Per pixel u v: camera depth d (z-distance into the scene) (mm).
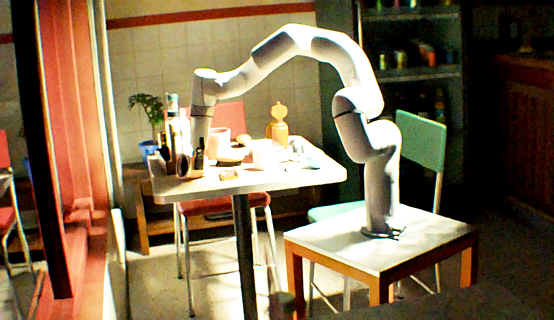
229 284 3035
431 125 2263
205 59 3645
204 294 2943
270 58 1847
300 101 3834
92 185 2471
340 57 1734
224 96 1925
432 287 2841
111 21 3470
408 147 2441
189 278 2696
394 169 1760
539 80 3118
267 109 3799
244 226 2284
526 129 3302
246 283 2340
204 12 3579
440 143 2208
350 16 3126
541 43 3497
